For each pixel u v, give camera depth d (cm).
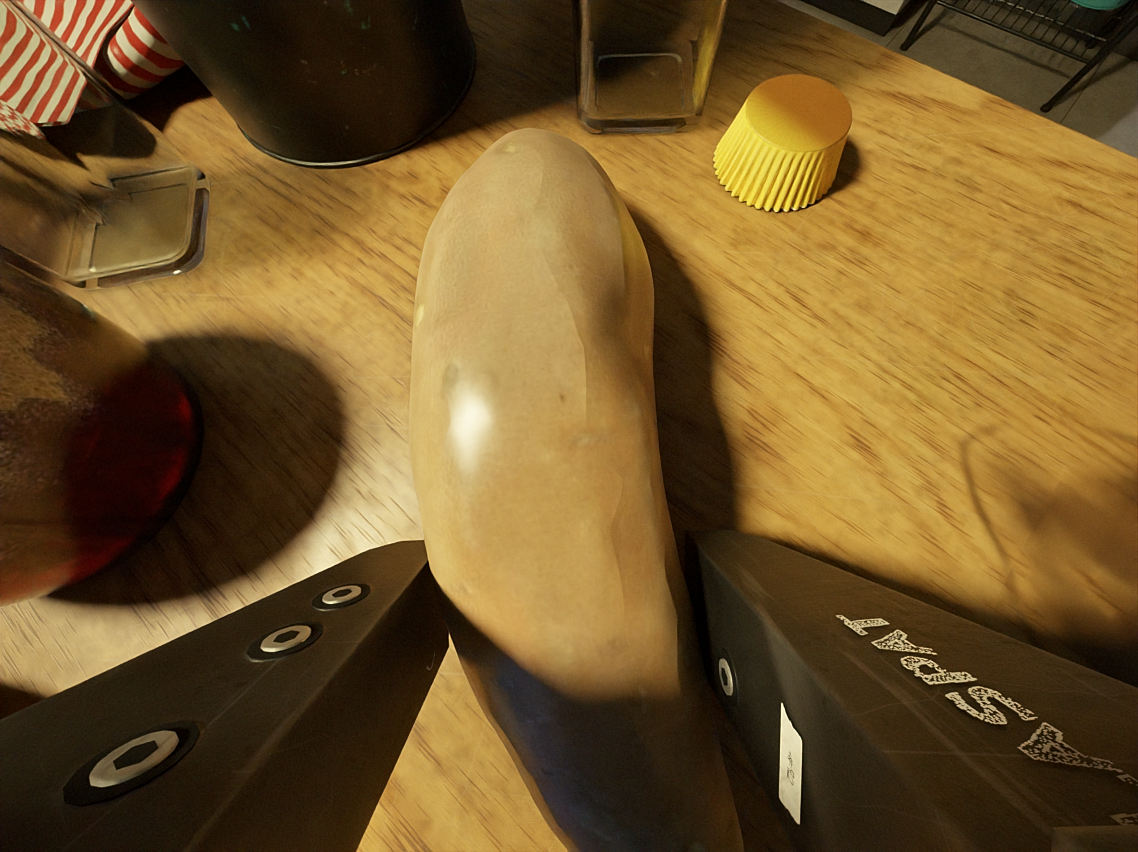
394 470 12.0
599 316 7.6
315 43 12.0
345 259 14.3
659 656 6.7
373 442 12.3
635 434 7.2
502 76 16.5
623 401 7.3
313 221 14.8
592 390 7.0
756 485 11.4
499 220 8.1
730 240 13.8
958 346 12.3
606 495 6.8
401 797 9.7
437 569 7.4
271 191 15.4
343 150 14.9
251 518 11.8
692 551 8.9
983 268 13.0
